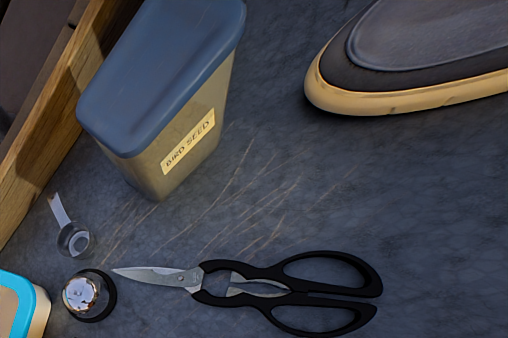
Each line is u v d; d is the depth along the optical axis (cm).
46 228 46.9
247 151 33.0
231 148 33.9
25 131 39.7
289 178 30.9
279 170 31.4
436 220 26.3
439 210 26.3
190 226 35.0
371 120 28.8
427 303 26.0
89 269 40.8
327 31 31.3
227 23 22.1
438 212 26.3
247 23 34.9
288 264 30.1
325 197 29.5
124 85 26.2
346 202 28.8
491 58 23.7
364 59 26.4
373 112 28.0
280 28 33.2
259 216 31.7
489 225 25.2
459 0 24.0
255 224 31.8
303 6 32.6
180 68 23.7
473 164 25.9
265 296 30.1
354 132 29.2
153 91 24.7
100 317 38.9
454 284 25.6
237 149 33.5
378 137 28.4
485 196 25.5
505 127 25.6
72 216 44.3
